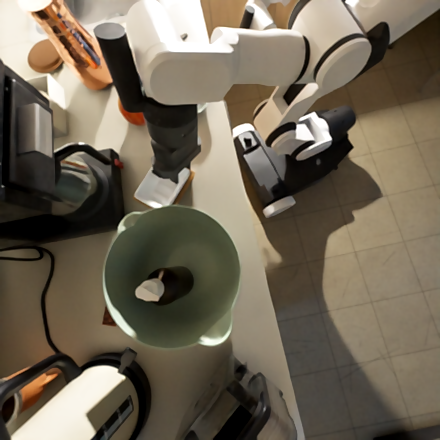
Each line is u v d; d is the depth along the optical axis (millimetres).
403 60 1577
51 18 436
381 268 1330
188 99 288
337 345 1269
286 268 1366
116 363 456
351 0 316
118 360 449
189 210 385
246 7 686
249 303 475
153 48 239
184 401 448
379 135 1486
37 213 316
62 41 477
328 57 307
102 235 525
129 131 572
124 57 256
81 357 477
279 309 1325
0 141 263
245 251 496
